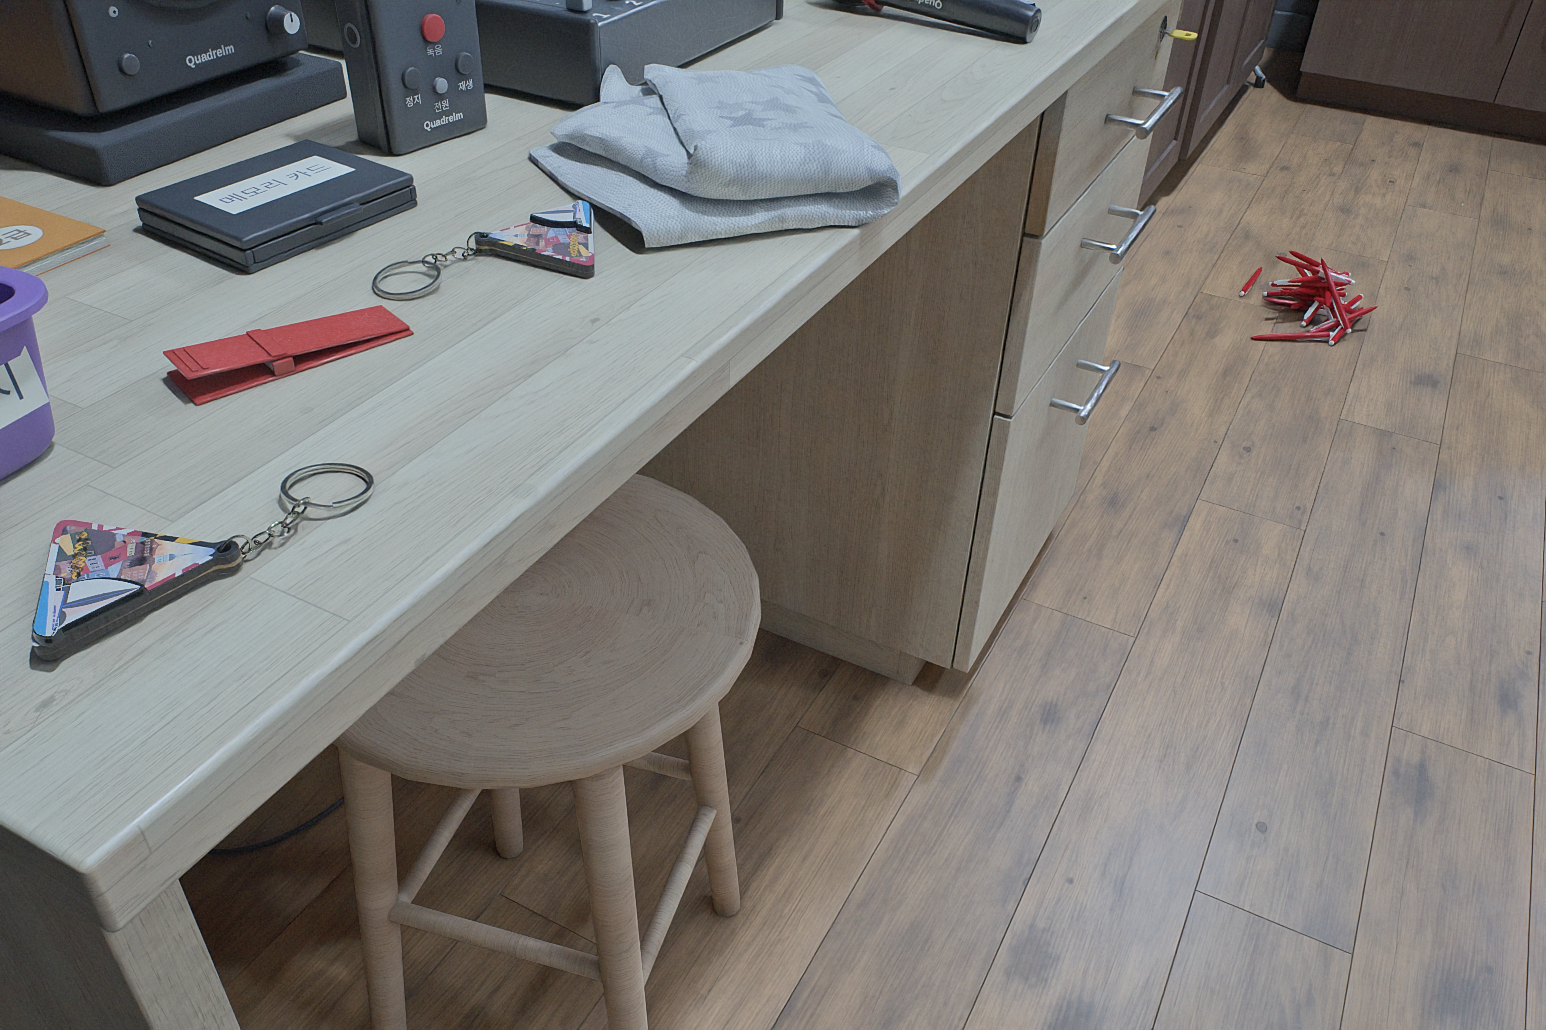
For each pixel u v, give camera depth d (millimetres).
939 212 1073
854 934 1138
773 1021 1065
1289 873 1209
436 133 678
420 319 519
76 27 590
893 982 1099
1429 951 1143
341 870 1176
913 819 1248
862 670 1420
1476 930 1163
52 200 605
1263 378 1999
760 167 576
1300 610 1532
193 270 549
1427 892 1196
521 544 421
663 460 1396
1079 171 1084
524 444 445
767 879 1184
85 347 491
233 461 431
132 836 304
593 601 819
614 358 498
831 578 1367
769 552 1392
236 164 606
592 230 579
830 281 596
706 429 1340
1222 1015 1084
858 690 1394
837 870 1195
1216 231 2474
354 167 608
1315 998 1100
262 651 355
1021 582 1559
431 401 467
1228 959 1129
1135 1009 1086
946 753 1321
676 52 788
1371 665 1455
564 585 831
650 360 497
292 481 417
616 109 668
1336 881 1203
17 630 359
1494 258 2411
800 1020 1067
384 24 626
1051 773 1303
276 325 511
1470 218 2571
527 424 456
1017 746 1333
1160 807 1271
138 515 404
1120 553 1613
